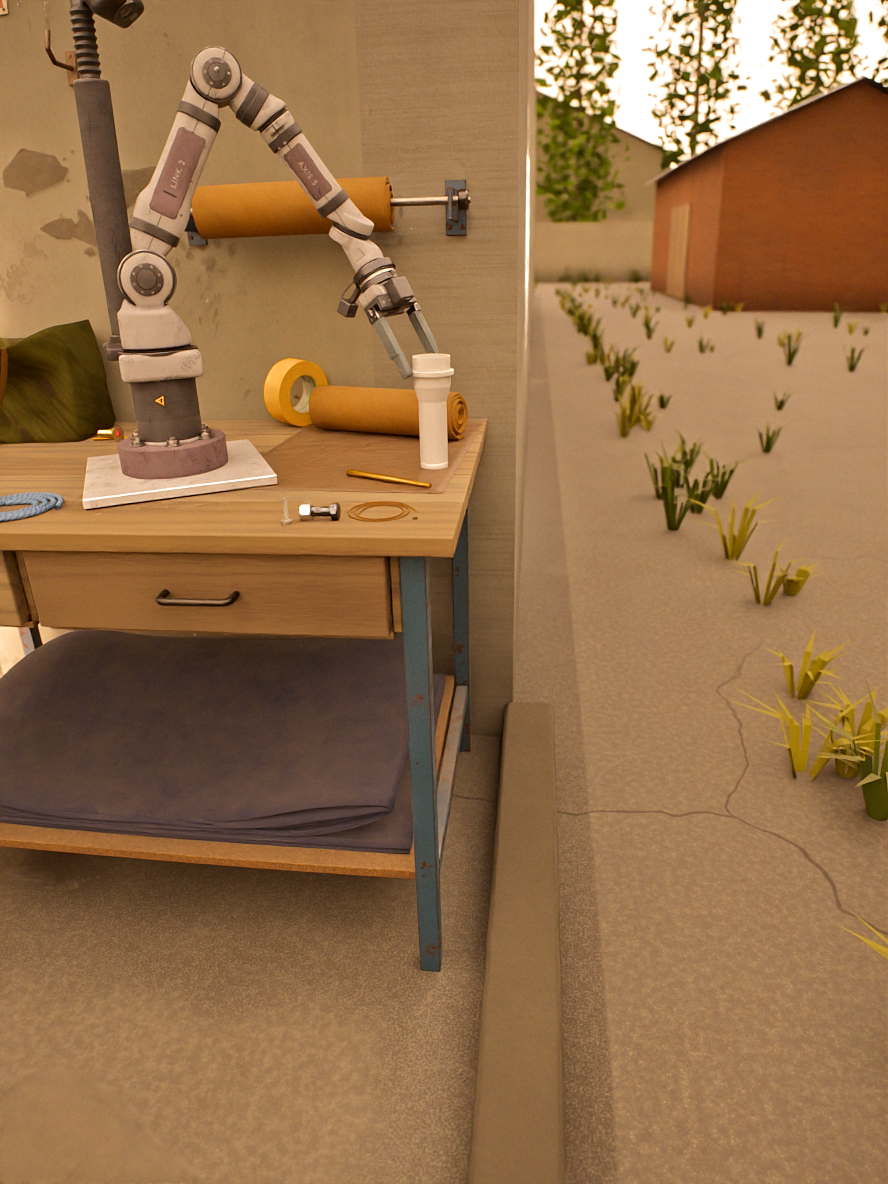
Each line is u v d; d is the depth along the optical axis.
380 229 1.420
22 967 1.326
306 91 1.428
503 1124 0.965
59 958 1.345
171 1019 1.233
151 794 1.408
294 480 1.221
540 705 1.885
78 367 1.518
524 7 1.841
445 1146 1.042
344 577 1.012
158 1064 1.160
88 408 1.553
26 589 1.100
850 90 13.165
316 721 1.518
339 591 1.021
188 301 1.610
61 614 1.083
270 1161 1.026
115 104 1.468
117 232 1.174
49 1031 1.210
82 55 1.080
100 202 1.152
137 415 1.199
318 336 1.612
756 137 13.651
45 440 1.543
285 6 1.372
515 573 1.905
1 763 1.438
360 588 1.016
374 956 1.347
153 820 1.344
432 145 1.444
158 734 1.559
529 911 1.294
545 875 1.369
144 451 1.172
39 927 1.410
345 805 1.283
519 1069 1.034
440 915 1.295
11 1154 1.027
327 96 1.428
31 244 1.594
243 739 1.526
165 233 1.105
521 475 2.624
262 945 1.373
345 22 1.374
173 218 1.101
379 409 1.454
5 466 1.373
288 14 1.377
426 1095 1.112
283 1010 1.249
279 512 1.074
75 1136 1.054
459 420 1.446
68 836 1.339
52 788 1.413
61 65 1.404
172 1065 1.158
